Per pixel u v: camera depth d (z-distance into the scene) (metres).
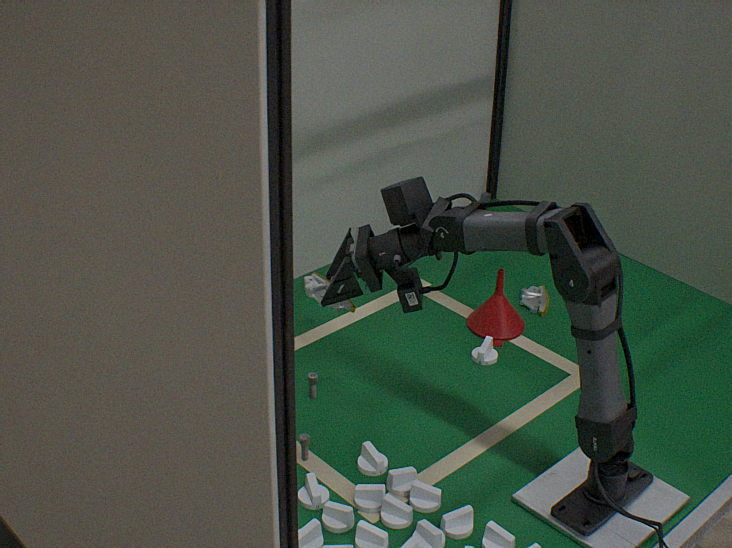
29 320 1.065
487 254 2.249
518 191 2.440
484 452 1.654
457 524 1.483
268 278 0.679
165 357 0.832
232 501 0.828
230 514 0.840
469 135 2.367
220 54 0.631
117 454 0.994
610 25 2.081
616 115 2.149
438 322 2.000
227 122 0.650
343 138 2.081
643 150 2.126
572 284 1.389
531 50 2.266
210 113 0.662
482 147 2.419
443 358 1.891
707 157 2.009
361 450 1.622
